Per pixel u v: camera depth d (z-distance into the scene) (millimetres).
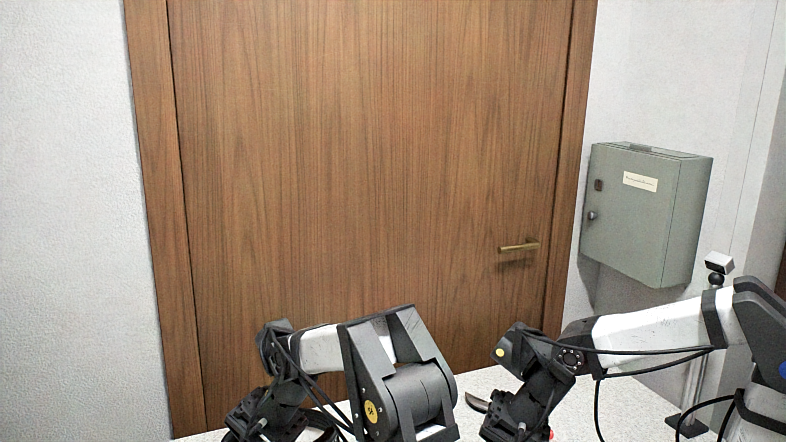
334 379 1302
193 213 1073
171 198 1042
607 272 1530
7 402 1044
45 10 902
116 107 982
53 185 977
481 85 1241
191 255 1094
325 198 1171
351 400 565
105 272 1051
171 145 1017
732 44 1126
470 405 1165
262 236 1140
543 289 1481
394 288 1298
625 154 1279
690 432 1066
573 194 1421
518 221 1386
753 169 1098
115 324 1084
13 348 1023
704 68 1192
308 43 1070
